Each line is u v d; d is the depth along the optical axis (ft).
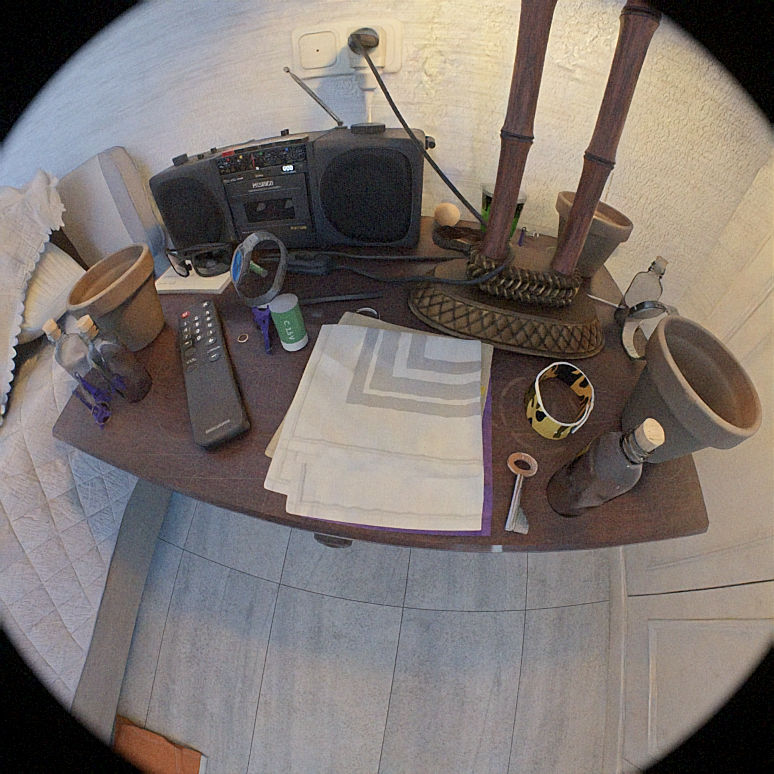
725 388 0.529
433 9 0.683
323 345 0.875
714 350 0.554
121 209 1.237
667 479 0.645
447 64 0.894
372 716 1.391
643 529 0.572
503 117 1.067
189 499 2.358
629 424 0.694
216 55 0.827
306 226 1.165
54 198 0.828
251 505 0.636
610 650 1.521
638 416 0.642
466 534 0.602
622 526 0.586
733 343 1.115
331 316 1.002
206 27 0.697
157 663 1.418
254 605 1.876
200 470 0.678
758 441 0.895
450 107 1.075
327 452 0.685
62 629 0.819
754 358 0.957
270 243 1.247
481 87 0.963
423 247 1.278
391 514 0.622
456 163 1.324
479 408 0.707
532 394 0.761
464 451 0.672
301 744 1.207
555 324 0.865
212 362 0.807
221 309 1.044
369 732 1.306
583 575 1.981
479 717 1.357
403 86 1.013
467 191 1.447
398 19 0.726
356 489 0.650
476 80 0.938
